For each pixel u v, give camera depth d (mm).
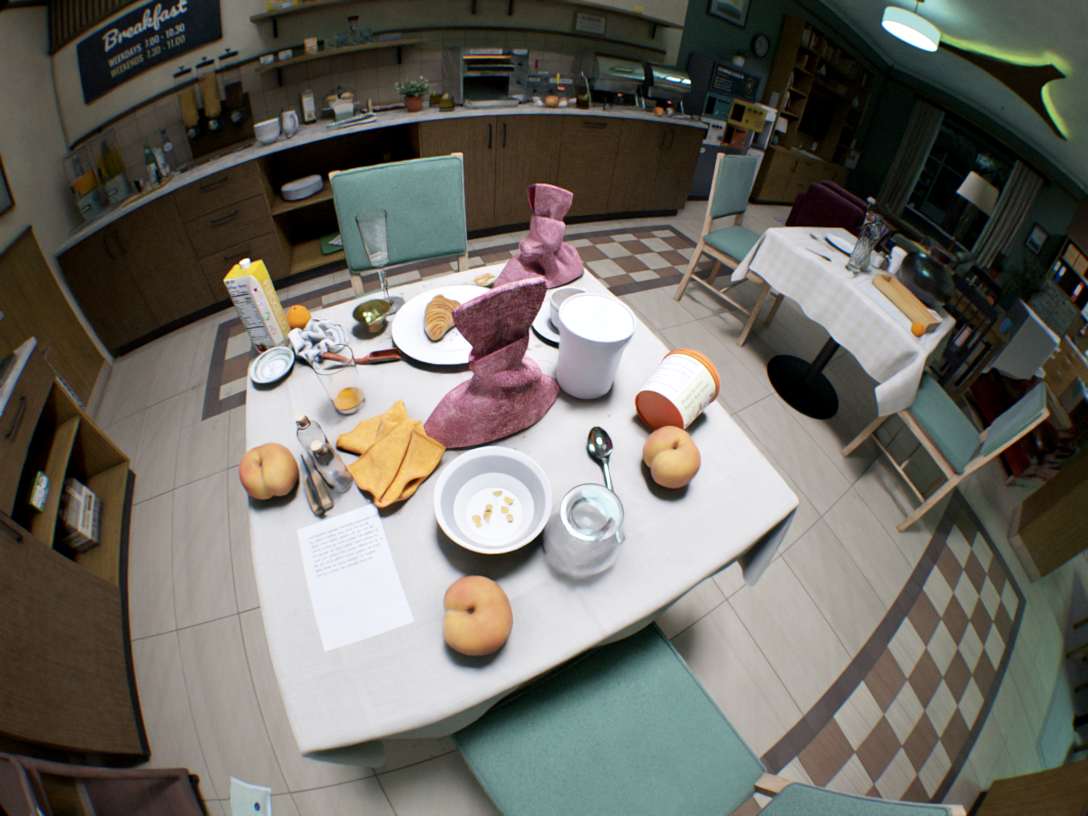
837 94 3162
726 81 2512
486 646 356
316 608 403
